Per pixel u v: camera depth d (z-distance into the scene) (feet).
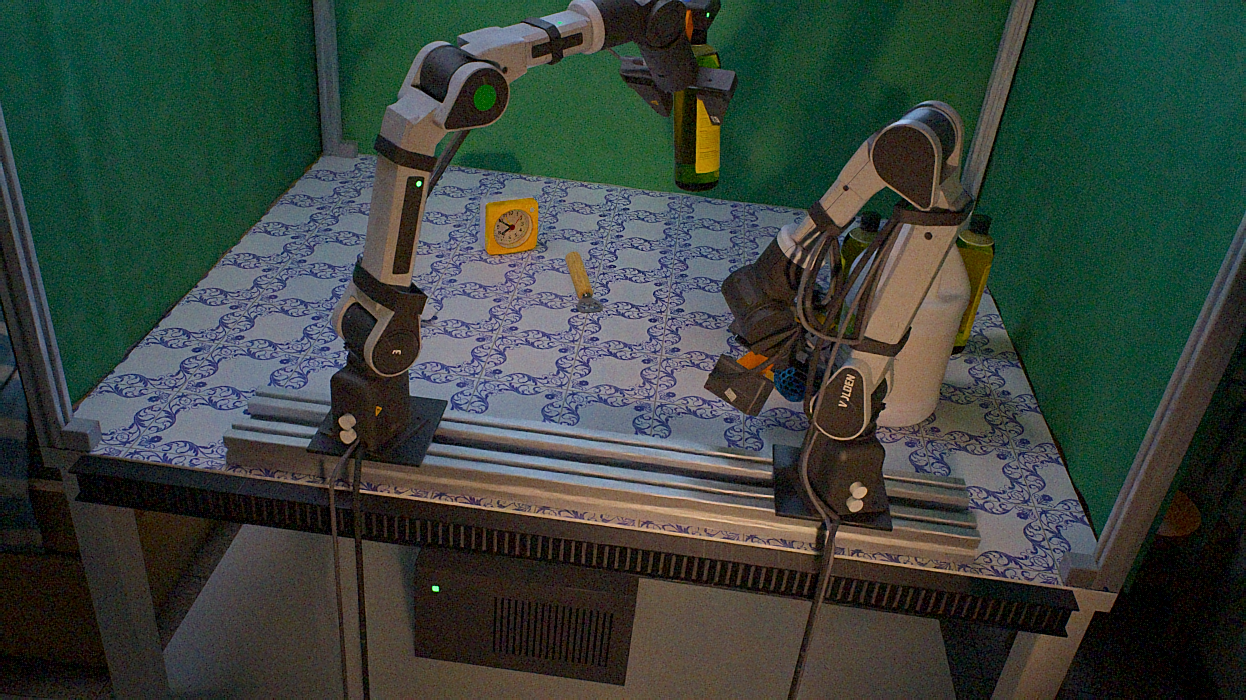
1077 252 4.635
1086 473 4.239
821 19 5.917
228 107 5.161
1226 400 4.037
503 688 5.117
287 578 5.603
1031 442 4.556
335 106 6.354
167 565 6.368
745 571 3.772
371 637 5.312
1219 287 3.194
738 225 6.220
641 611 5.638
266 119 5.654
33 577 5.528
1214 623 6.377
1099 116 4.587
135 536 4.347
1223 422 4.041
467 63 3.389
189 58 4.693
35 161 3.695
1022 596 3.737
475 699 5.046
